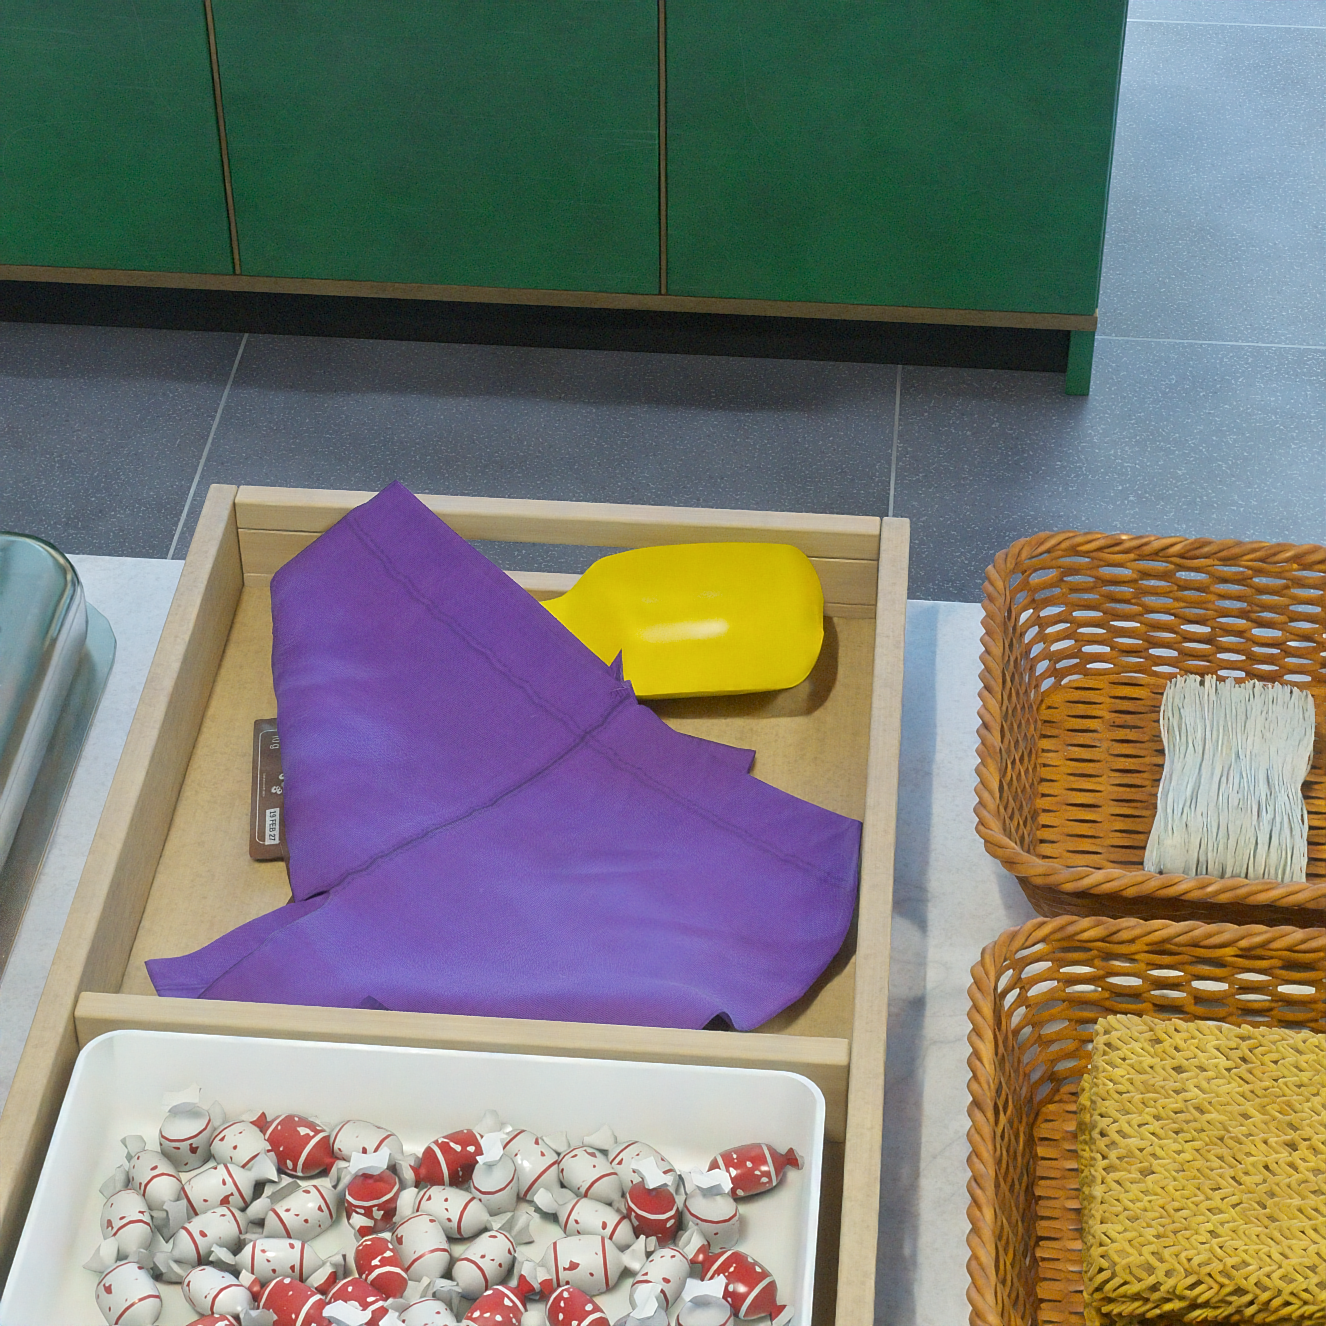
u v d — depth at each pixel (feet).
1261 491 8.755
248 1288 3.110
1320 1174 3.136
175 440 8.978
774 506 8.718
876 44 8.383
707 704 3.844
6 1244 3.075
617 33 8.436
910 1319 3.229
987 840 3.516
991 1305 3.017
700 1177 3.127
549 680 3.790
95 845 3.459
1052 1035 3.431
